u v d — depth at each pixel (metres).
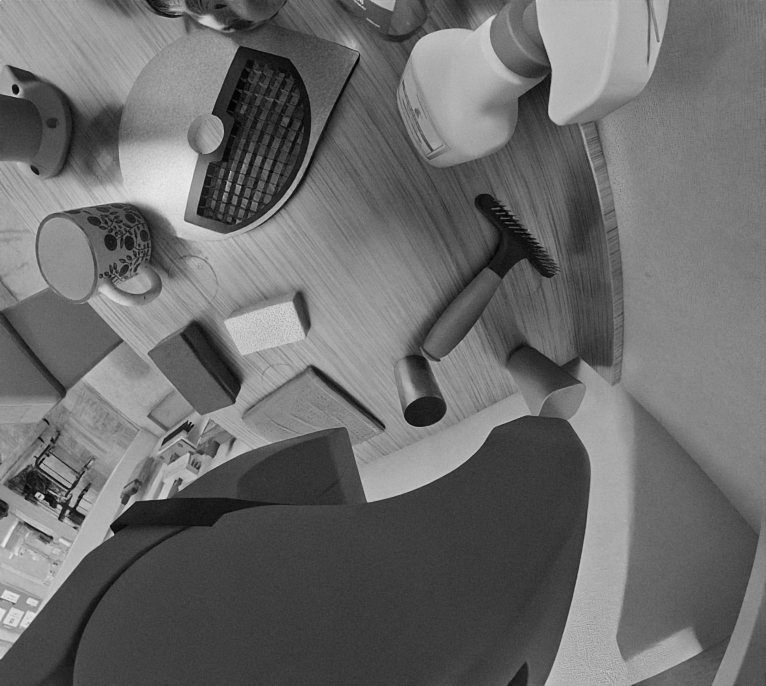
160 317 0.261
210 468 0.774
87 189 0.164
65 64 0.086
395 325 0.304
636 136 0.107
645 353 0.222
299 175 0.196
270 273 0.255
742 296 0.089
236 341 0.260
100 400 1.303
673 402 0.198
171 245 0.221
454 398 0.379
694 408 0.167
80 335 0.668
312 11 0.120
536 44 0.054
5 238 0.629
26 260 0.731
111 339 0.808
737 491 0.120
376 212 0.234
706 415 0.152
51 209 0.160
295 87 0.158
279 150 0.186
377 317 0.296
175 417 1.433
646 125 0.095
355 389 0.350
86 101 0.115
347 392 0.352
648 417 0.247
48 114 0.098
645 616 0.120
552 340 0.340
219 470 0.065
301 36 0.127
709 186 0.080
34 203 0.148
